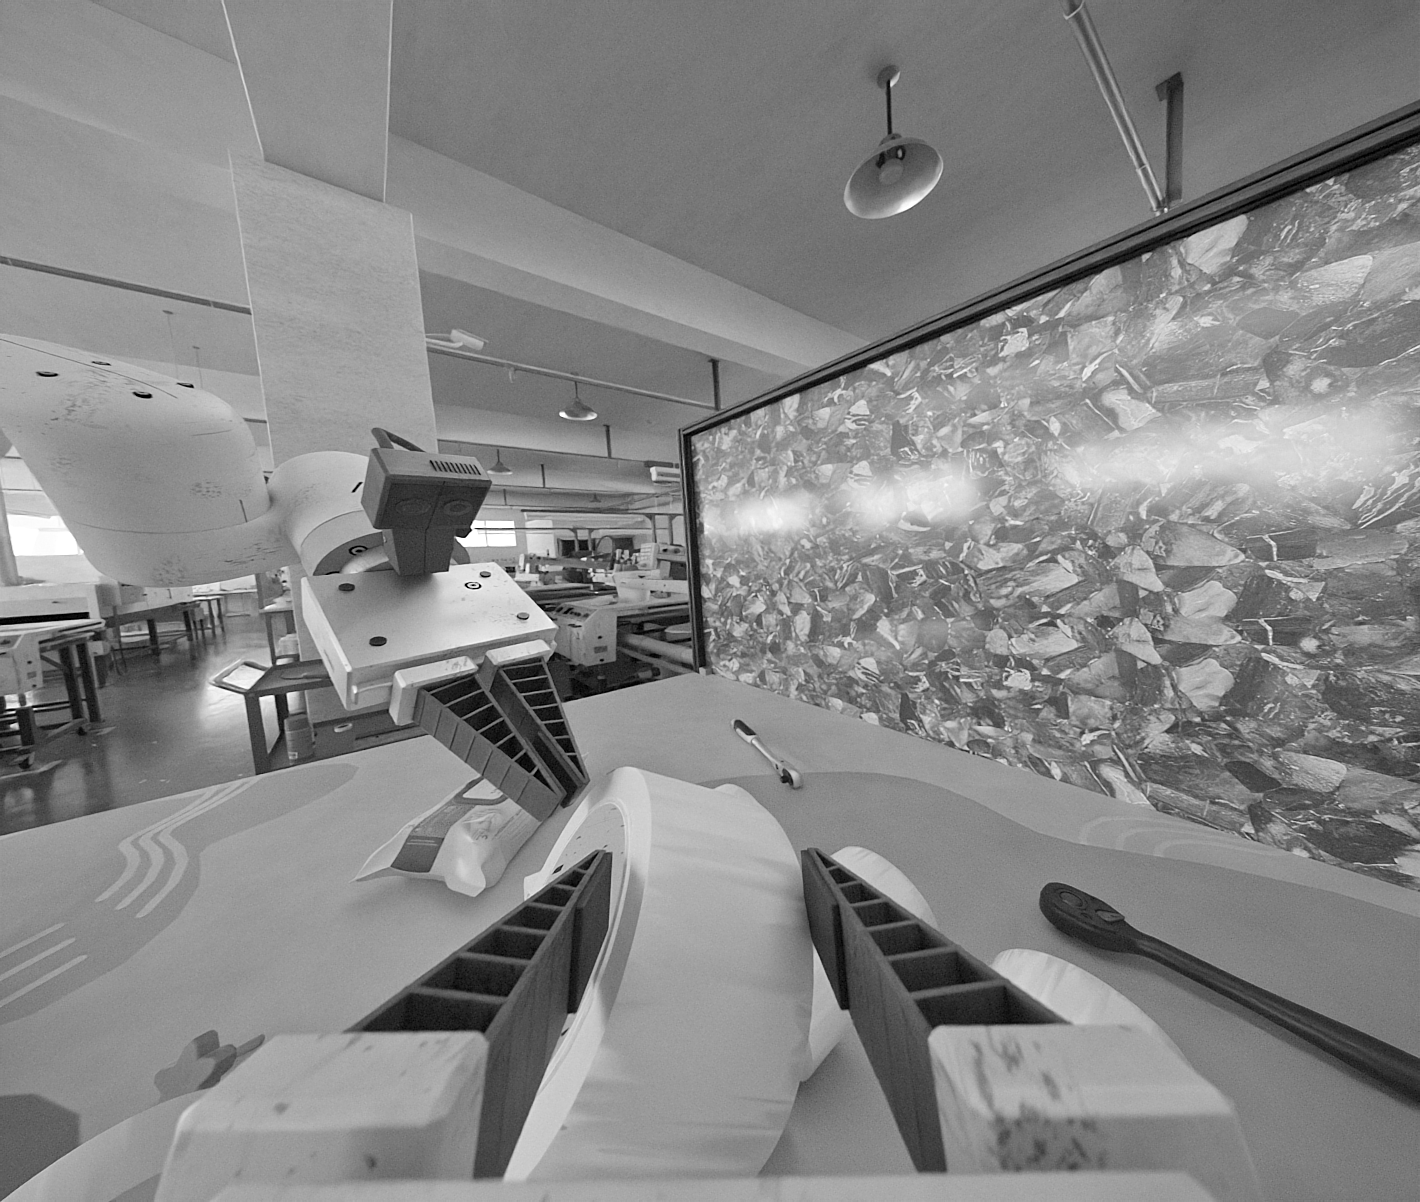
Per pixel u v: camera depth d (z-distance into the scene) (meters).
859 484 0.887
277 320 1.830
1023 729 0.702
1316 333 0.456
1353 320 0.439
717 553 1.267
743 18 1.756
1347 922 0.411
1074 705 0.647
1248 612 0.510
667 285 3.112
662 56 1.879
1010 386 0.670
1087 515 0.614
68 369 0.187
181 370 4.476
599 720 0.998
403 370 2.089
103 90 1.645
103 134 1.666
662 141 2.264
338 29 1.373
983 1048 0.053
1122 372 0.572
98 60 1.636
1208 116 2.245
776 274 3.388
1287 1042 0.316
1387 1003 0.340
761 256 3.175
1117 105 1.636
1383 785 0.452
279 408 1.839
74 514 0.203
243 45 1.405
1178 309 0.529
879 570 0.872
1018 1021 0.067
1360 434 0.442
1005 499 0.690
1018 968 0.301
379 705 2.065
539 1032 0.076
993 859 0.511
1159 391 0.548
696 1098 0.090
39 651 2.771
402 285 2.079
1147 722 0.587
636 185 2.526
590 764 0.786
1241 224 0.486
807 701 1.054
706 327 3.322
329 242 1.921
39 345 0.198
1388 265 0.421
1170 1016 0.337
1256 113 2.239
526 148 2.273
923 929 0.086
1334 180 0.439
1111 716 0.615
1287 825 0.503
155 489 0.203
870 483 0.868
